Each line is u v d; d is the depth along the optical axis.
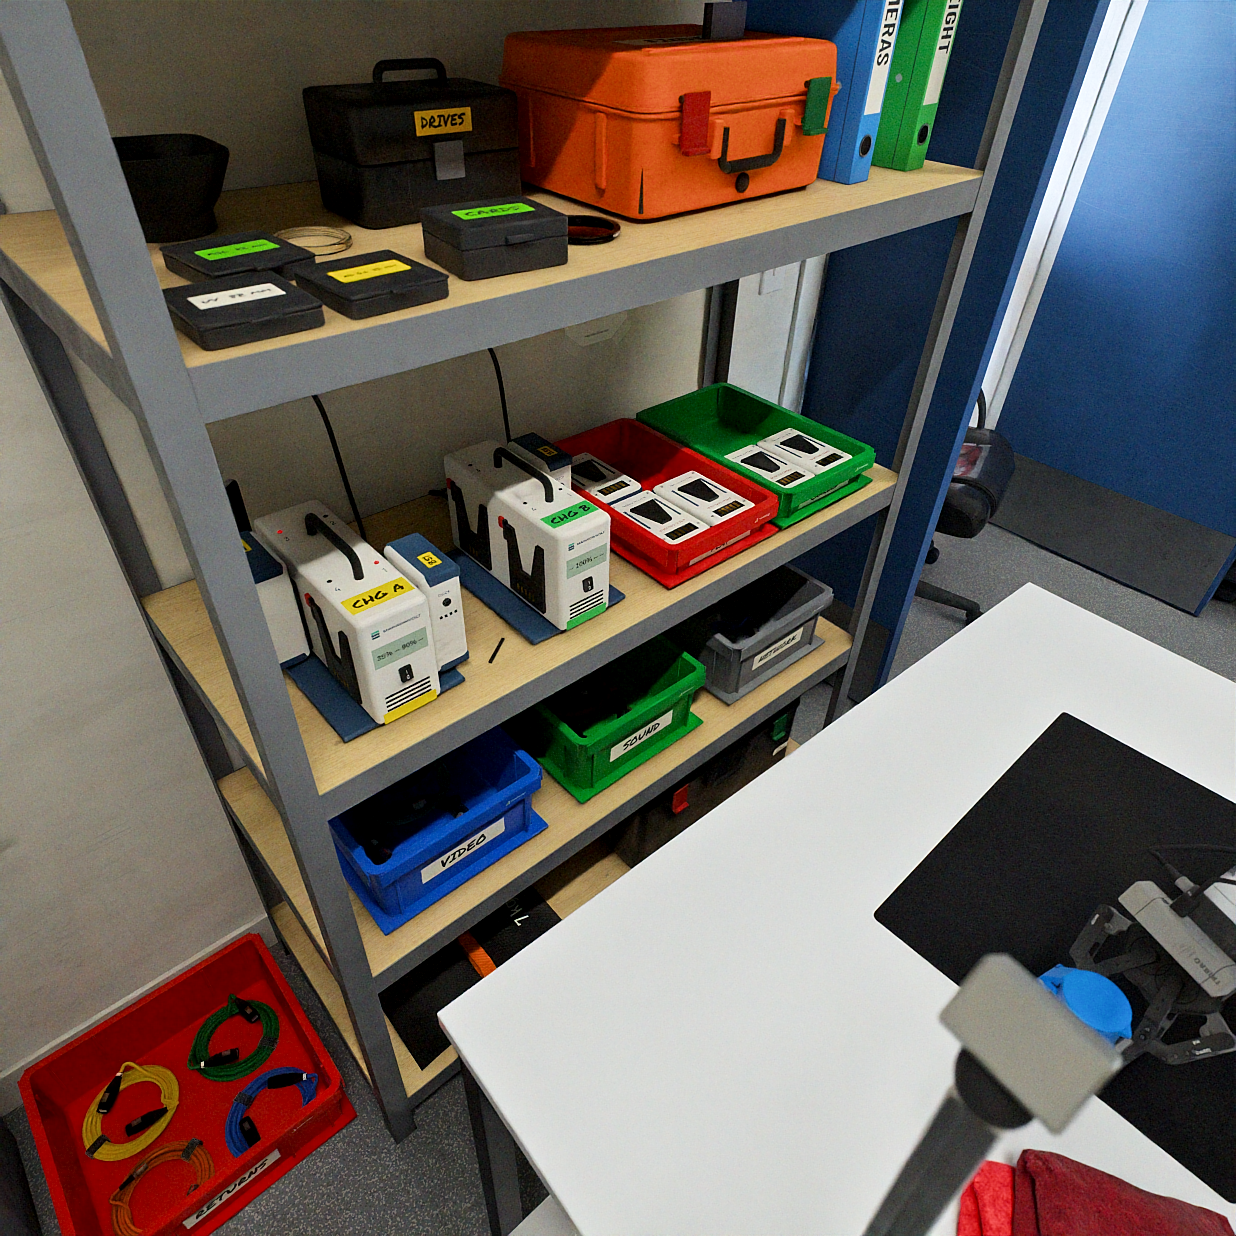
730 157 1.015
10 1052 1.490
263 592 1.000
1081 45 1.402
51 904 1.394
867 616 1.763
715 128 0.963
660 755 1.539
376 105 0.873
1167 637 2.678
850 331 1.924
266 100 1.035
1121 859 1.032
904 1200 0.352
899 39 1.180
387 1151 1.499
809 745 1.162
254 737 0.880
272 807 1.426
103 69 0.925
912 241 1.734
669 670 1.576
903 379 1.871
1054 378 2.783
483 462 1.208
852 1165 0.770
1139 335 2.555
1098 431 2.747
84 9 0.894
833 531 1.472
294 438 1.267
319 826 0.971
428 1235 1.409
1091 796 1.106
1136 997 0.899
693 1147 0.776
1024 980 0.272
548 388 1.548
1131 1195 0.713
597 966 0.905
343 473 1.190
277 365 0.679
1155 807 1.096
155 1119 1.504
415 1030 1.515
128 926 1.521
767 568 1.380
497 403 1.486
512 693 1.091
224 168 0.875
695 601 1.281
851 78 1.111
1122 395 2.653
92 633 1.213
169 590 1.232
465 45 1.158
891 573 2.111
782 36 1.088
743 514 1.302
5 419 1.019
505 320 0.801
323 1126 1.500
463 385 1.420
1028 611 1.414
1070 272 2.627
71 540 1.133
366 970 1.177
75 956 1.478
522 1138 0.778
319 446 1.300
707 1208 0.741
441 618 1.029
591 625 1.198
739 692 1.651
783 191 1.136
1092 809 1.089
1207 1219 0.739
